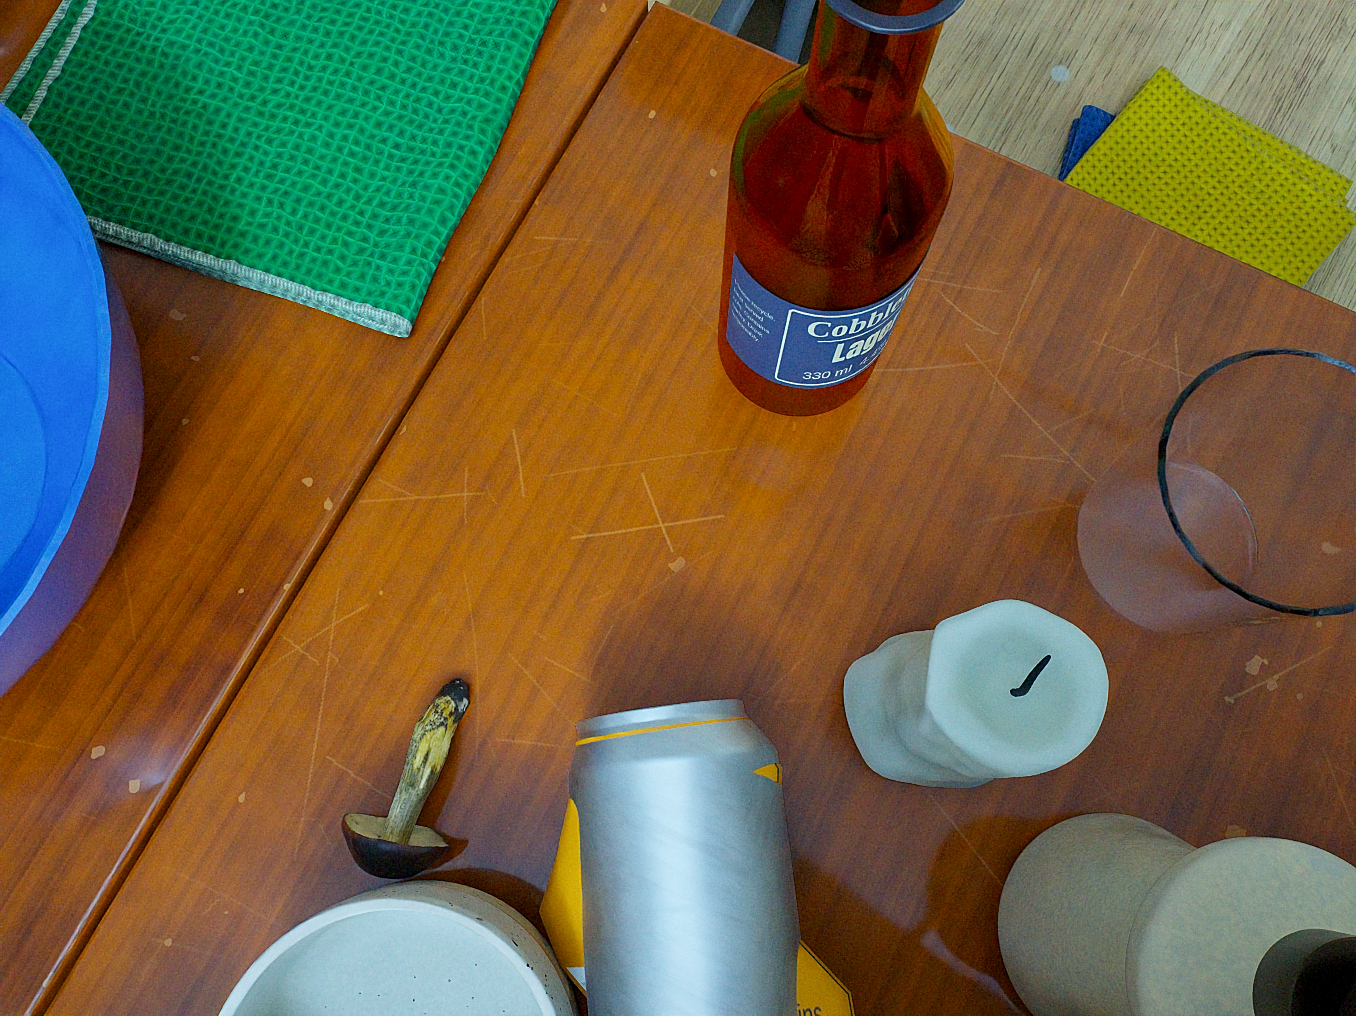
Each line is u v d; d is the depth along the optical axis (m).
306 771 0.395
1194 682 0.400
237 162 0.442
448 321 0.435
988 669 0.297
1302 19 0.789
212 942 0.381
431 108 0.447
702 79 0.459
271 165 0.441
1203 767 0.393
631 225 0.444
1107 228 0.442
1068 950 0.324
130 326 0.371
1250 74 0.779
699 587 0.409
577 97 0.458
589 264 0.440
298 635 0.406
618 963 0.333
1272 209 0.720
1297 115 0.771
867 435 0.423
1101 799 0.391
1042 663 0.277
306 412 0.426
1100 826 0.359
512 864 0.387
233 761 0.396
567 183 0.448
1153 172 0.727
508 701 0.400
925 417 0.424
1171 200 0.722
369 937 0.371
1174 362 0.429
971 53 0.786
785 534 0.414
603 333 0.433
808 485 0.418
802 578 0.410
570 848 0.354
